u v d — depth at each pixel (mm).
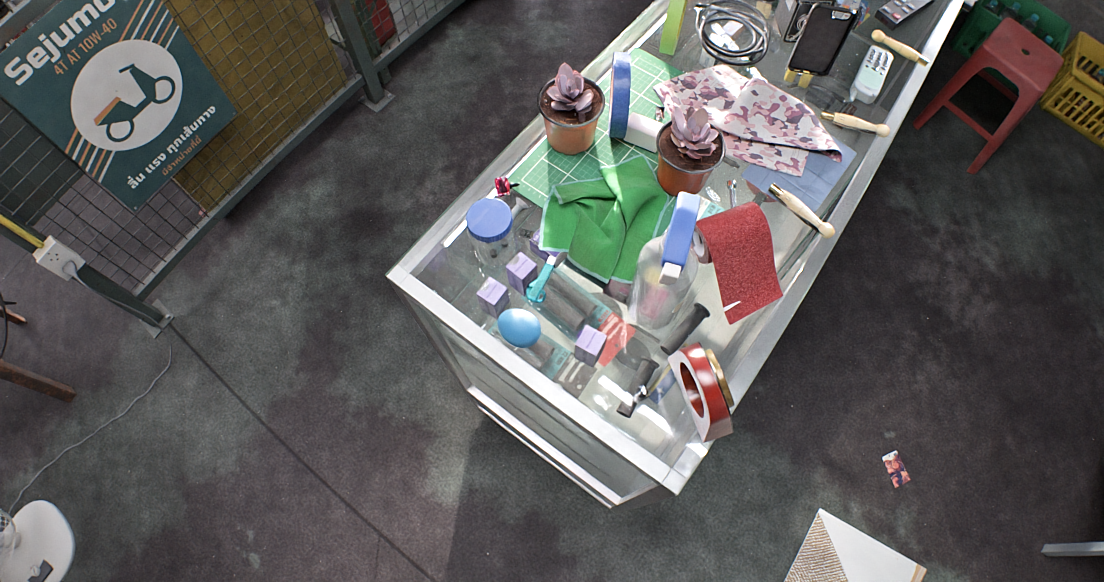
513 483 1623
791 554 1534
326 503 1596
